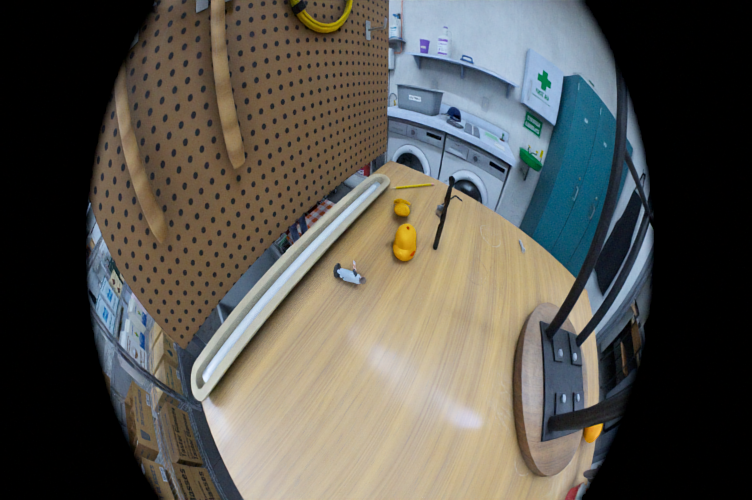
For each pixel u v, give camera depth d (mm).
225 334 223
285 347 252
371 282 335
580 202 580
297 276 305
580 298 233
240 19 102
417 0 965
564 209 753
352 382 227
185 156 129
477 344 247
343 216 410
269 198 313
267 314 255
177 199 134
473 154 1139
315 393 213
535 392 138
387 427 186
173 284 147
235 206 247
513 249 380
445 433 170
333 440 173
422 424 184
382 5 307
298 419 185
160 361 401
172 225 134
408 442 170
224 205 225
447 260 364
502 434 141
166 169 101
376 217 453
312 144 361
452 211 474
